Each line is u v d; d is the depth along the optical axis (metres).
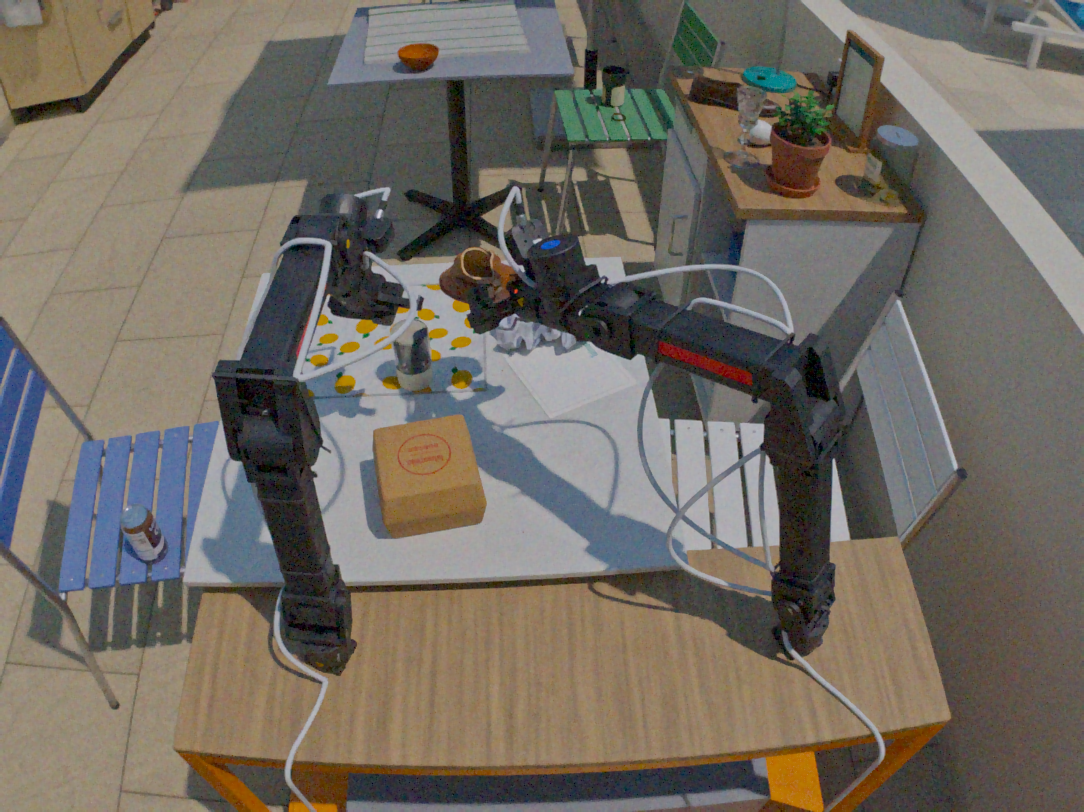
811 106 1.543
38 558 1.902
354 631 1.059
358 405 1.298
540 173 3.079
